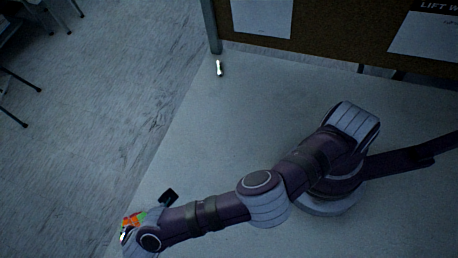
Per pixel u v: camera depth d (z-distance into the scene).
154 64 2.078
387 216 0.601
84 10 2.529
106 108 1.967
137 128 1.844
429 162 0.518
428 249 0.562
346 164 0.463
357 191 0.591
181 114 0.813
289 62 0.830
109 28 2.354
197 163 0.734
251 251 0.616
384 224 0.595
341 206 0.583
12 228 1.673
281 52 1.923
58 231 1.614
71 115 1.993
